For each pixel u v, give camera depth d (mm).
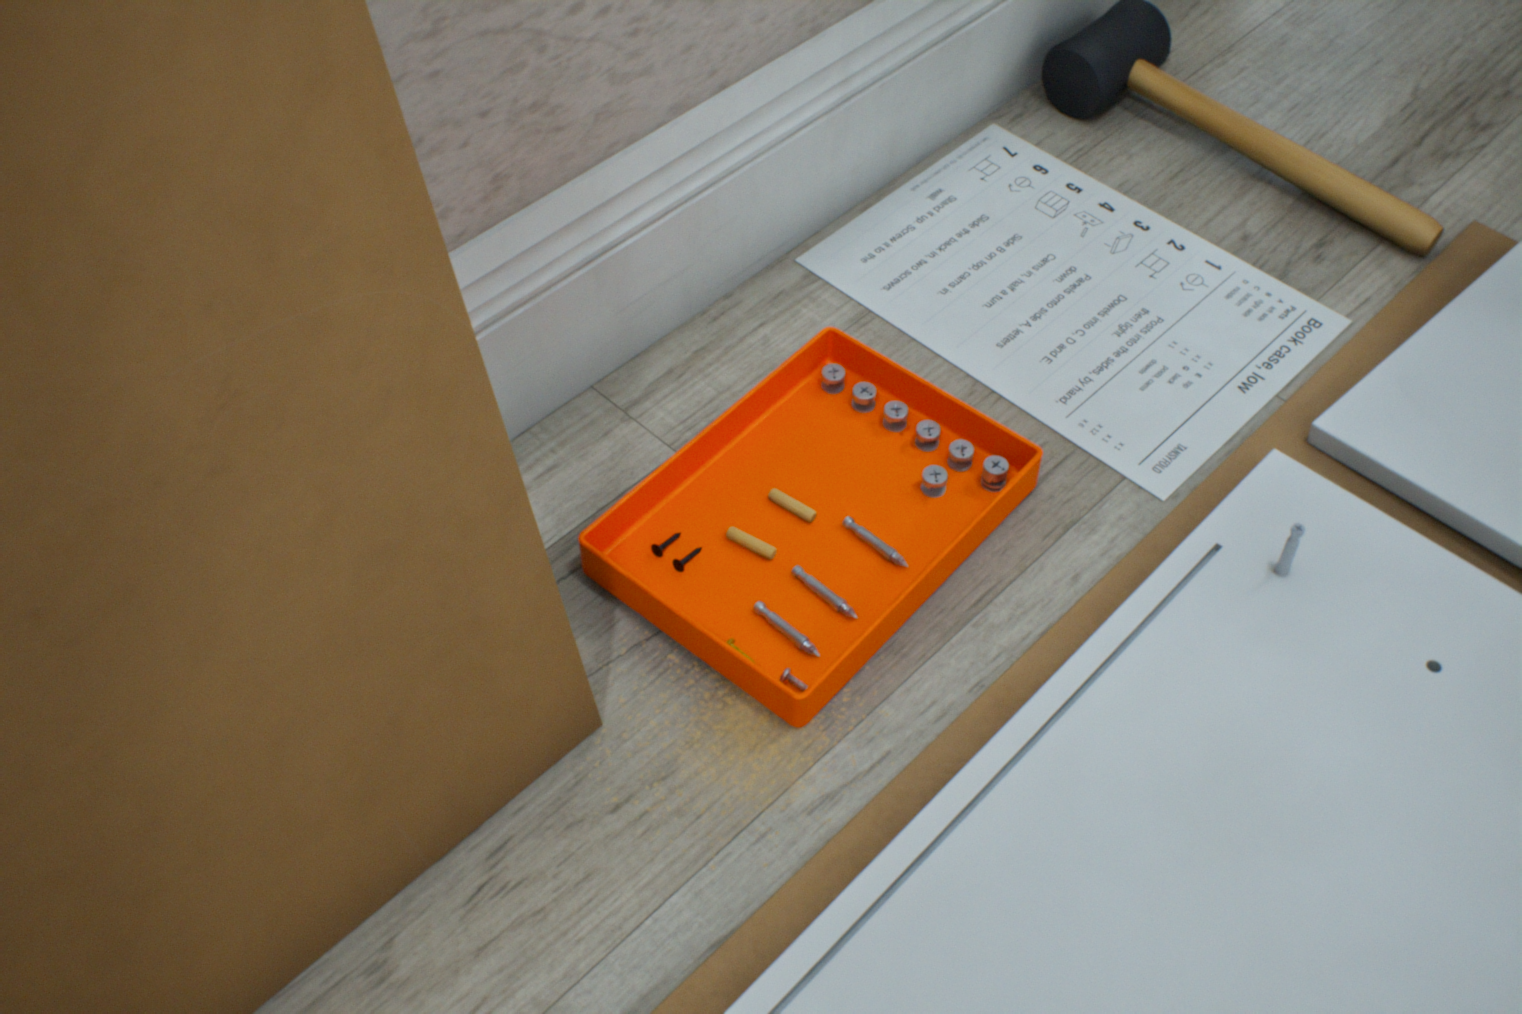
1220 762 756
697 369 960
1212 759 757
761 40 916
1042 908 705
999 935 697
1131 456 913
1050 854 723
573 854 743
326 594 630
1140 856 723
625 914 723
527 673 735
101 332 519
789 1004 675
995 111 1138
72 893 597
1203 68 1176
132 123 500
